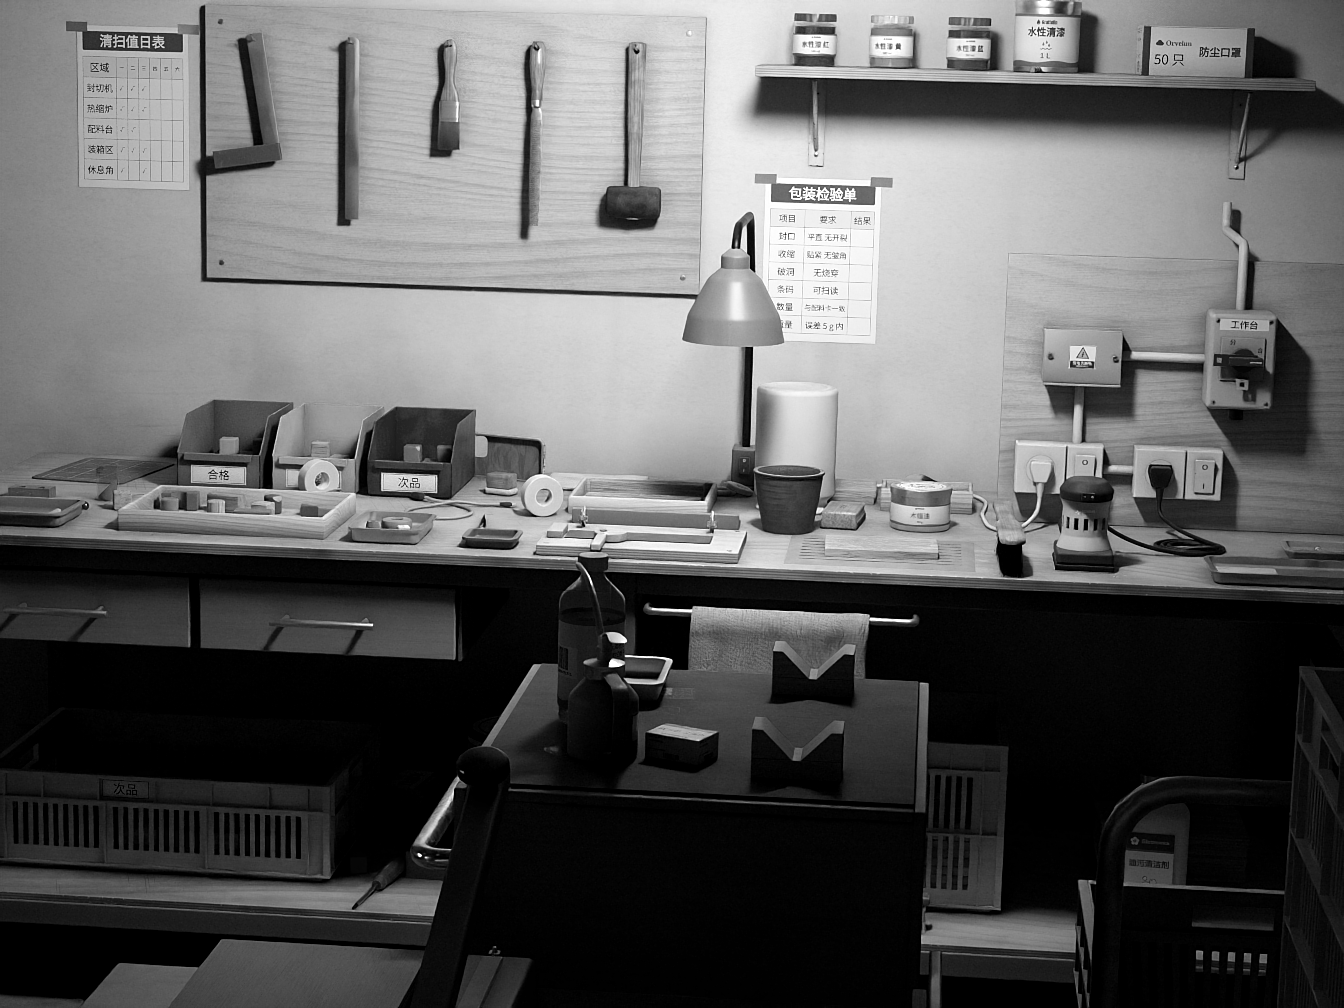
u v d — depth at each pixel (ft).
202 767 16.291
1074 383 14.944
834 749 8.785
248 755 17.102
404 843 15.695
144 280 16.628
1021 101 15.918
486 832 7.672
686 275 16.244
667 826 8.637
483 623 14.892
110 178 16.534
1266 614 13.720
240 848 14.969
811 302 16.244
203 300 16.614
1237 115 15.797
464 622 14.267
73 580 14.300
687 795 8.646
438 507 15.278
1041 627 16.457
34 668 17.141
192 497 14.903
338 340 16.574
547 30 16.069
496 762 7.769
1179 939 11.484
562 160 16.196
